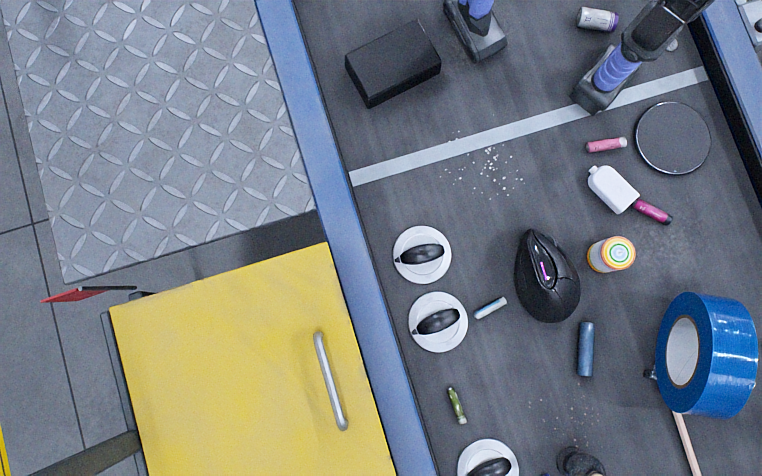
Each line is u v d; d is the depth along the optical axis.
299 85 0.832
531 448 0.796
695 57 0.870
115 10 0.849
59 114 0.828
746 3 0.846
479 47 0.847
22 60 0.839
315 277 0.752
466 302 0.823
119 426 1.636
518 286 0.812
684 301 0.756
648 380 0.807
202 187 0.812
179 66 0.837
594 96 0.822
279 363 0.737
